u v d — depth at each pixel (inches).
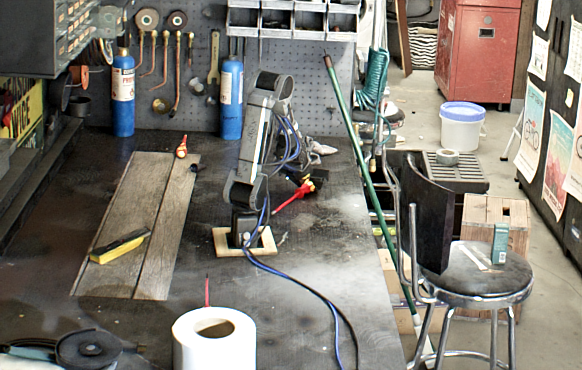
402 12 297.68
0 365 53.56
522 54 263.50
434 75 285.87
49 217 82.12
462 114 224.60
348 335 68.21
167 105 110.99
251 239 80.73
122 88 106.31
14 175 66.66
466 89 262.12
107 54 94.20
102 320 65.34
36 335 61.59
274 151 109.00
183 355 57.33
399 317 134.92
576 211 163.00
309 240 84.93
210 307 64.31
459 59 259.85
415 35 309.78
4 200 62.50
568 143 169.84
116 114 106.92
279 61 113.77
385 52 117.82
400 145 227.62
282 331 67.63
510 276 98.56
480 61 261.28
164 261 76.68
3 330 61.39
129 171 96.68
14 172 67.25
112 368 54.80
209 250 80.14
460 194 164.78
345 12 108.87
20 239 76.57
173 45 110.57
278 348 65.08
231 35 106.67
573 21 171.03
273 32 107.63
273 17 112.03
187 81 111.83
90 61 93.68
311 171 93.99
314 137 115.97
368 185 115.79
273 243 82.52
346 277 78.10
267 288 74.35
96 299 68.35
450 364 128.08
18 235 77.29
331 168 105.28
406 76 296.74
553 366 129.71
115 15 106.91
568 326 142.40
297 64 114.33
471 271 98.61
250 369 59.43
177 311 68.48
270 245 82.02
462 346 133.56
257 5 106.60
